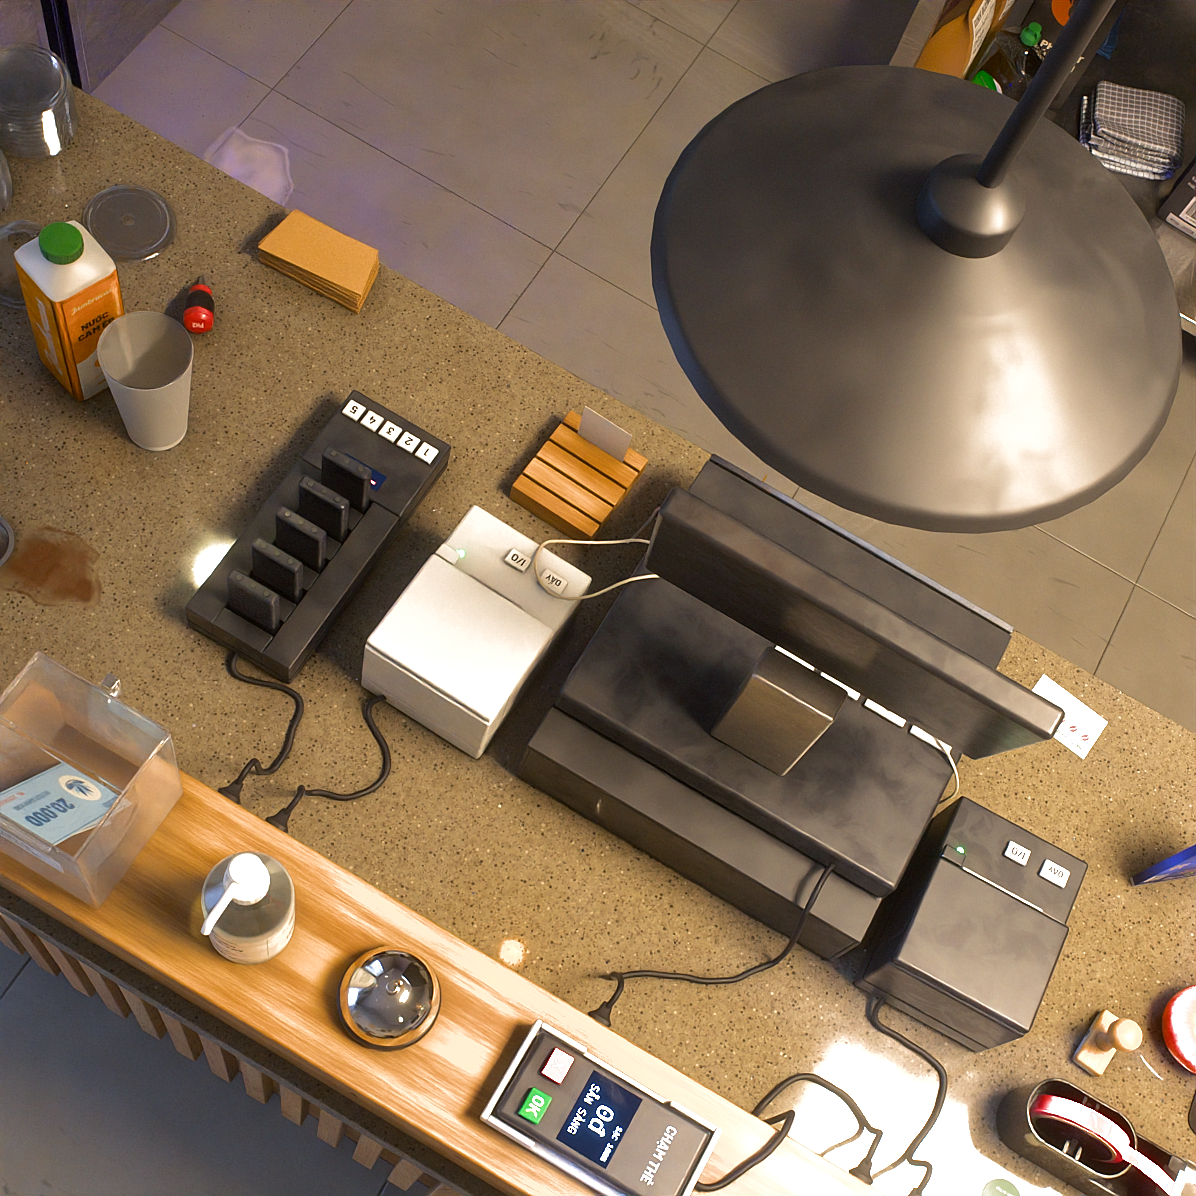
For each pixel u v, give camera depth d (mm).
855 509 769
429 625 1538
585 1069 1320
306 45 3050
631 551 1743
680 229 802
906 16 3338
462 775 1616
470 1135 1318
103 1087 2290
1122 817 1721
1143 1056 1623
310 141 2968
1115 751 1750
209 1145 2284
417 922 1377
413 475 1678
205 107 2958
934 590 1679
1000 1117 1564
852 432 764
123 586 1631
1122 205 852
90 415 1697
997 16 2797
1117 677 2823
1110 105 2929
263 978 1337
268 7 3069
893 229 771
